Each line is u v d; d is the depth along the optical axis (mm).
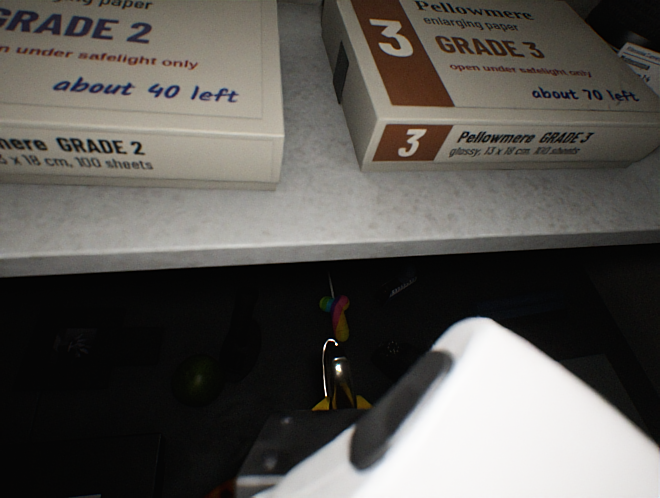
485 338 74
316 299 663
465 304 705
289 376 584
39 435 494
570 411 70
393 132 186
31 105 148
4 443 484
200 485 491
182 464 501
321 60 267
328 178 205
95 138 152
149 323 595
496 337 74
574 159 232
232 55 186
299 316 641
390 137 189
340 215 192
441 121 185
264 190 194
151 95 161
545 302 714
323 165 210
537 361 73
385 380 604
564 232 211
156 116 155
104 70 165
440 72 207
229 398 554
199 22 198
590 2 346
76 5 189
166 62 175
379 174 213
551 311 714
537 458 66
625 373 678
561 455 67
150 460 444
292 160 208
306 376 588
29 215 165
